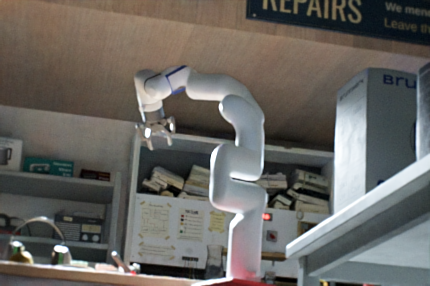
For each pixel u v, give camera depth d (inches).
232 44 182.61
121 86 208.41
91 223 205.50
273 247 219.15
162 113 127.85
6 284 116.96
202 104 216.22
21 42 188.20
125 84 207.07
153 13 173.32
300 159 231.99
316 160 231.95
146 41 183.87
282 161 234.57
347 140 69.54
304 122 223.76
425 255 68.96
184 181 229.18
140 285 119.22
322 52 183.58
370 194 56.53
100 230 205.26
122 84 207.18
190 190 219.79
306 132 230.76
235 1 177.55
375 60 185.68
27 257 120.40
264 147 225.91
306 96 207.13
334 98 207.22
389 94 67.63
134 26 177.49
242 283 101.96
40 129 226.01
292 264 218.90
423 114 54.90
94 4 171.41
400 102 67.67
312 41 178.55
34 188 212.44
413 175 50.34
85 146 227.09
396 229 54.71
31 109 227.00
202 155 232.10
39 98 219.32
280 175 225.57
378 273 72.77
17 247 125.74
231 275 106.20
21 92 216.15
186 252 214.52
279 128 229.14
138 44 185.52
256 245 107.13
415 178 50.08
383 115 67.01
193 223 216.80
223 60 190.54
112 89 210.57
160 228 214.87
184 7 174.98
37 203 220.65
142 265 215.45
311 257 70.46
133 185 216.54
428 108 54.42
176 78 124.11
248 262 106.08
